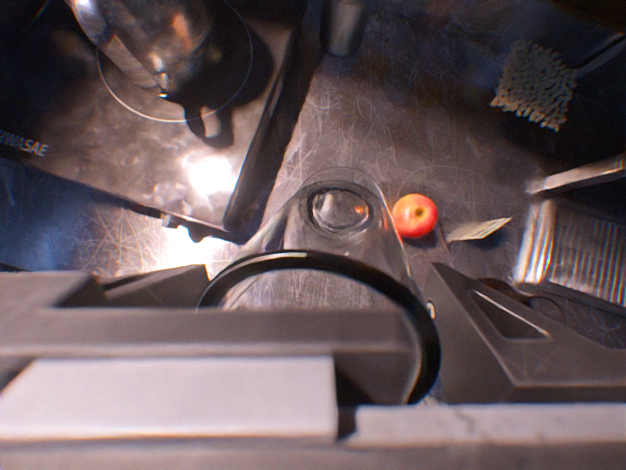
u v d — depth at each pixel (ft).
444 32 1.553
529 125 1.519
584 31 1.327
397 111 1.471
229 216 1.200
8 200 1.271
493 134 1.496
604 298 1.348
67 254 1.261
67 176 1.076
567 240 1.434
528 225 1.446
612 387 0.174
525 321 0.220
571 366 0.183
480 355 0.209
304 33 1.488
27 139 1.082
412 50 1.523
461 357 0.237
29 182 1.288
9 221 1.260
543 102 1.259
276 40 1.213
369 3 1.202
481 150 1.479
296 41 1.364
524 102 1.215
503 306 0.236
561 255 1.421
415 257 1.380
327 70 1.471
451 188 1.440
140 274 0.241
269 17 1.225
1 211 1.263
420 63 1.517
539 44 1.454
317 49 1.482
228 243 1.320
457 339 0.243
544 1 1.273
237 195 1.194
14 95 1.100
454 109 1.498
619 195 1.507
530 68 1.264
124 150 1.105
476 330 0.214
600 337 1.399
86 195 1.299
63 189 1.295
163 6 0.804
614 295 1.416
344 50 1.493
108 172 1.090
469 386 0.224
